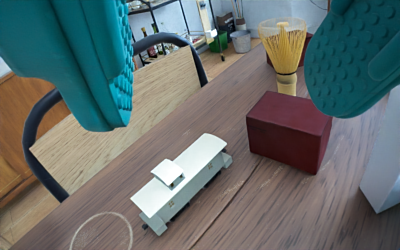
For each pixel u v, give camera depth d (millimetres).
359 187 172
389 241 126
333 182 185
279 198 190
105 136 377
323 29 60
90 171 363
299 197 185
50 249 192
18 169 1118
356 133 221
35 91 1118
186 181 188
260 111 215
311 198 180
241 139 264
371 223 143
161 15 2133
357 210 156
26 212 1215
